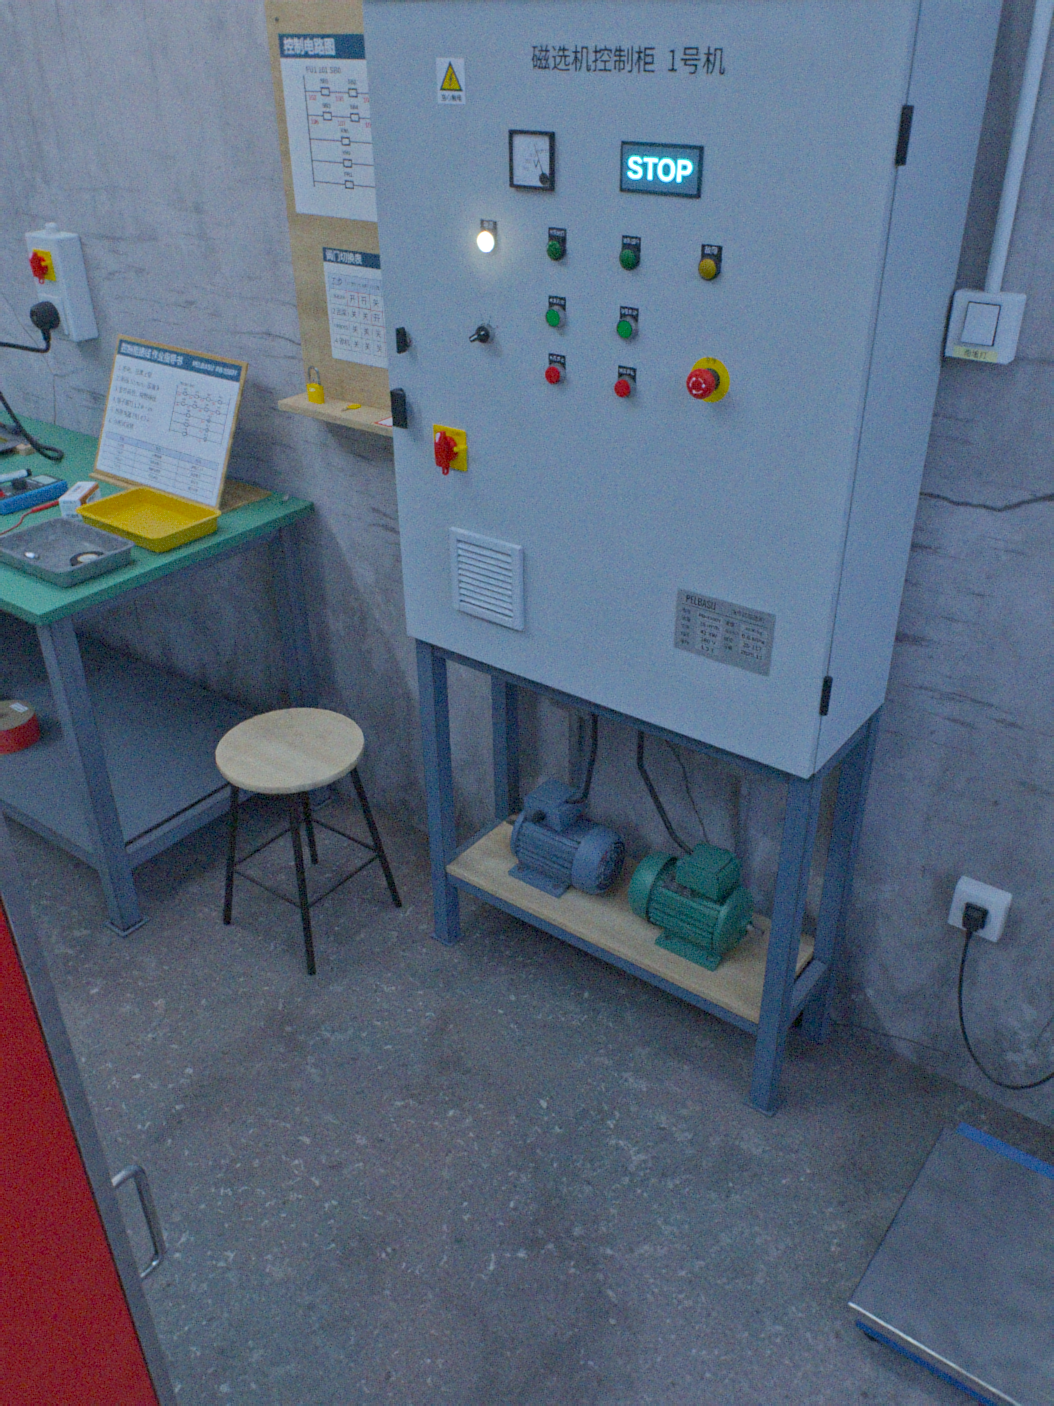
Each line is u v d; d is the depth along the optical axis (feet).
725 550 5.445
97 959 8.248
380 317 7.359
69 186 8.765
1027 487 5.462
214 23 7.252
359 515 8.353
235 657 10.083
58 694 7.506
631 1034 7.596
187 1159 6.807
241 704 10.340
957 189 4.903
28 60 8.447
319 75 6.854
